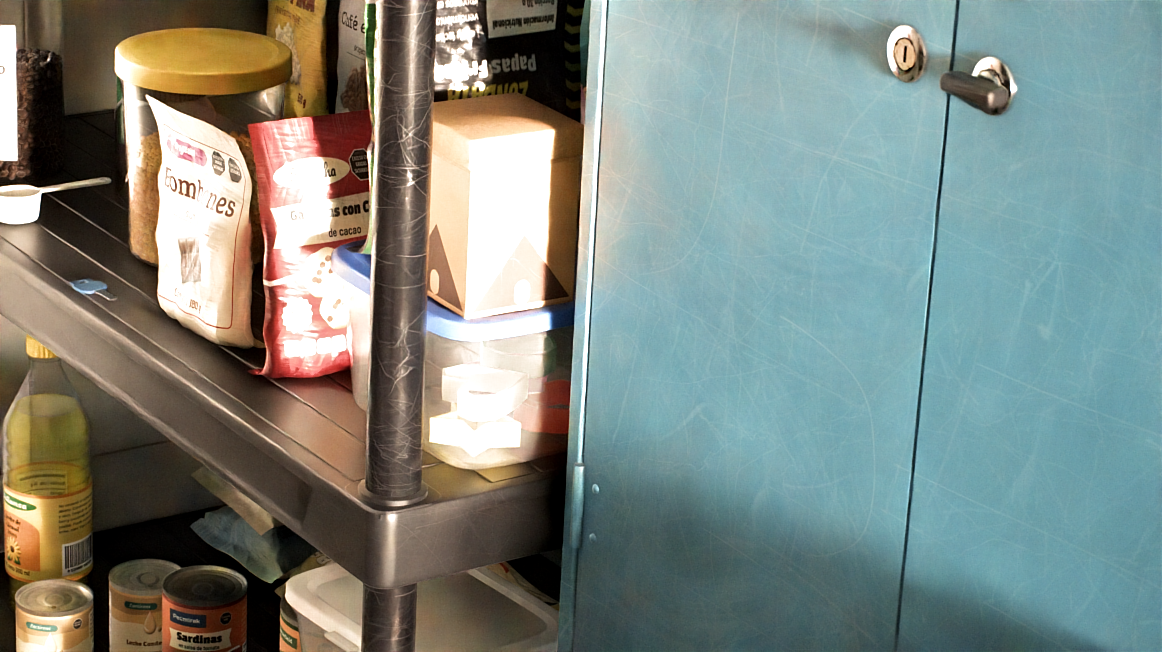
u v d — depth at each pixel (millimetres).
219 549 2898
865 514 1759
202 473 2930
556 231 2007
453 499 2000
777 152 1773
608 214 1931
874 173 1702
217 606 2569
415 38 1877
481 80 2070
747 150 1798
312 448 2068
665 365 1905
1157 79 1506
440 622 2191
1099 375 1575
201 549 2921
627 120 1897
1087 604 1612
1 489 2907
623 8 1881
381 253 1929
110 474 2973
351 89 2691
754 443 1840
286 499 2078
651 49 1863
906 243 1689
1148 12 1503
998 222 1622
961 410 1672
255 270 2405
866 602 1772
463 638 2169
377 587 1992
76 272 2380
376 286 1940
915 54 1652
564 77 2121
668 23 1843
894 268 1701
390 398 1960
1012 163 1605
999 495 1657
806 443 1796
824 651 1814
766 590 1854
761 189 1792
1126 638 1591
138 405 2249
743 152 1801
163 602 2590
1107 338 1566
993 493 1661
